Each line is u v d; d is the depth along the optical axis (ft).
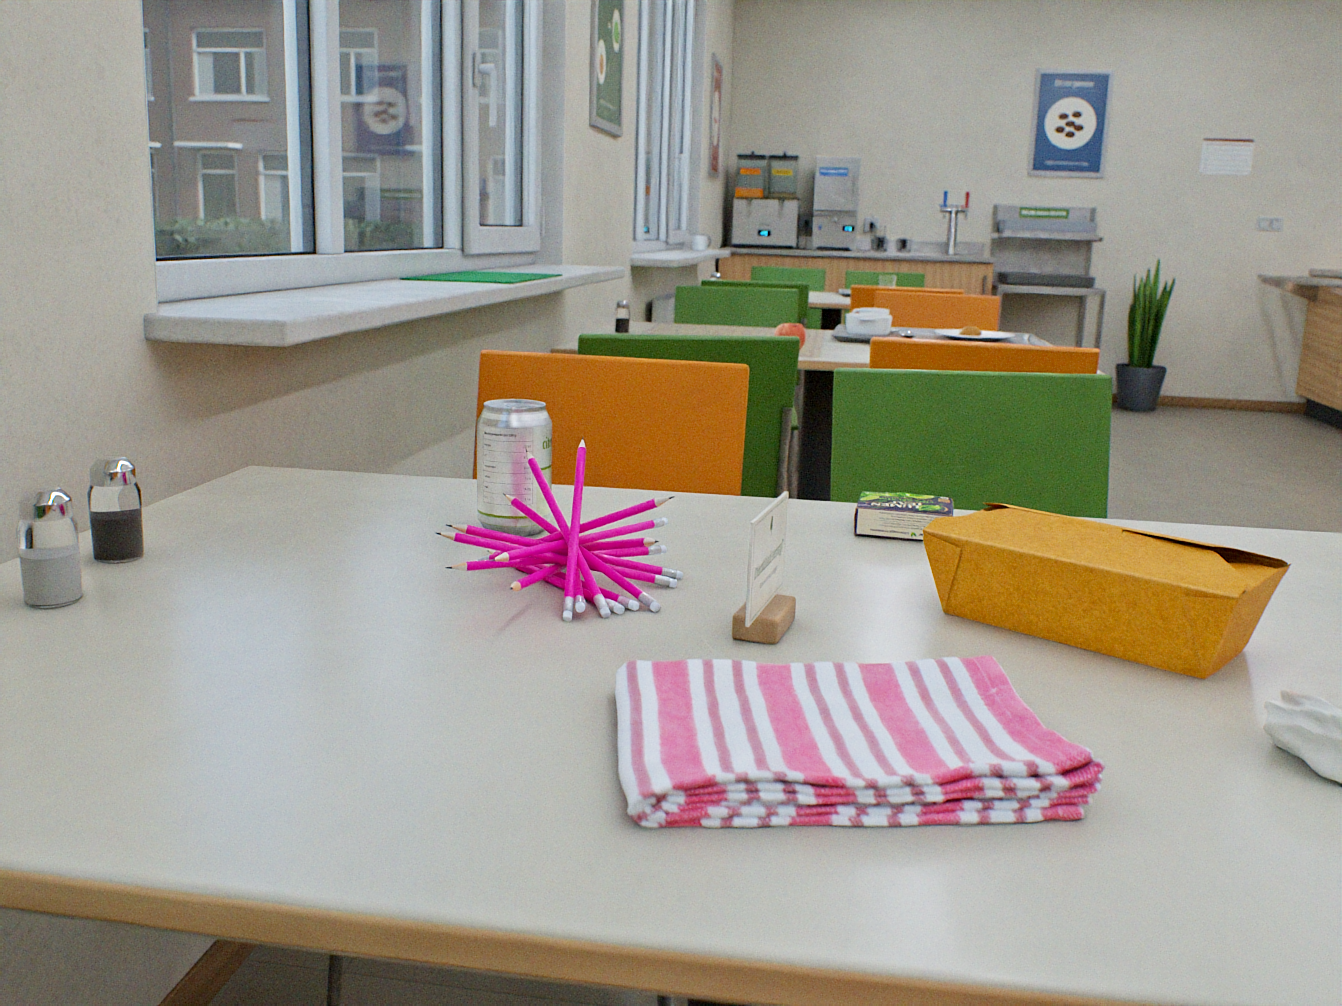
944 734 2.060
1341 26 22.652
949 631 2.721
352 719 2.142
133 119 4.172
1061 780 1.828
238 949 5.285
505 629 2.644
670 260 14.072
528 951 1.524
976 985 1.448
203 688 2.259
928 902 1.609
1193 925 1.568
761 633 2.596
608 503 3.873
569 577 2.777
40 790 1.837
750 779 1.789
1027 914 1.586
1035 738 1.978
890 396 5.341
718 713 2.123
